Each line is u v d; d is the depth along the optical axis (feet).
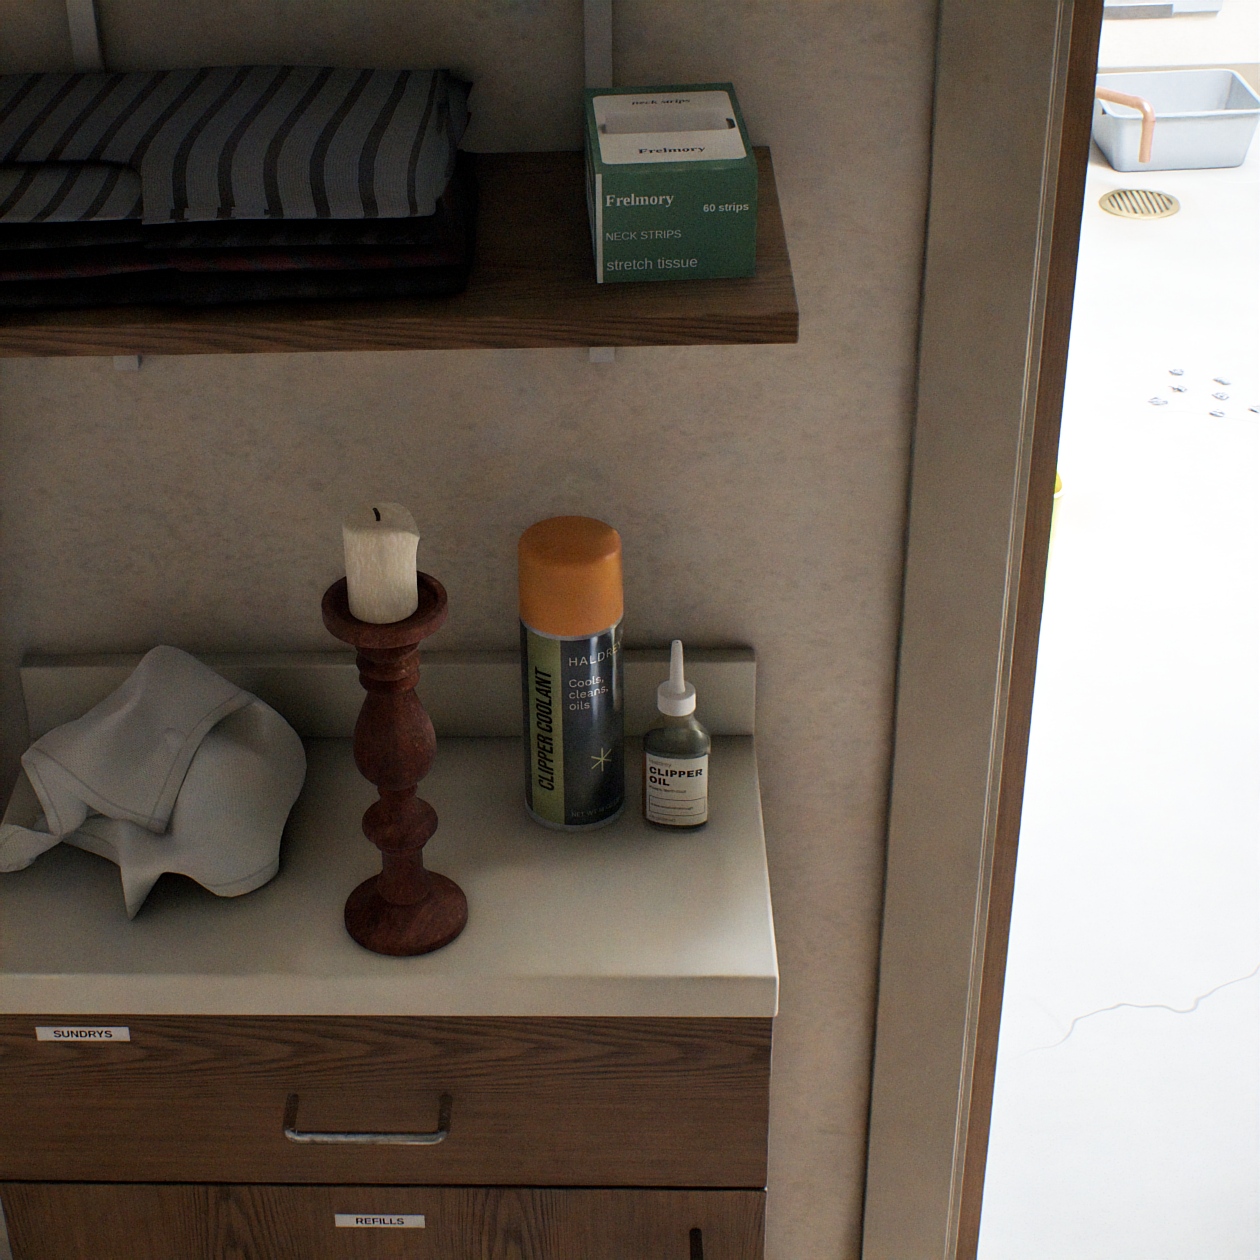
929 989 5.484
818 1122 5.776
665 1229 4.850
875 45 4.365
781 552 4.942
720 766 5.028
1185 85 15.634
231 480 4.932
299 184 3.805
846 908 5.424
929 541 4.861
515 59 4.421
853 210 4.536
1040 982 8.518
